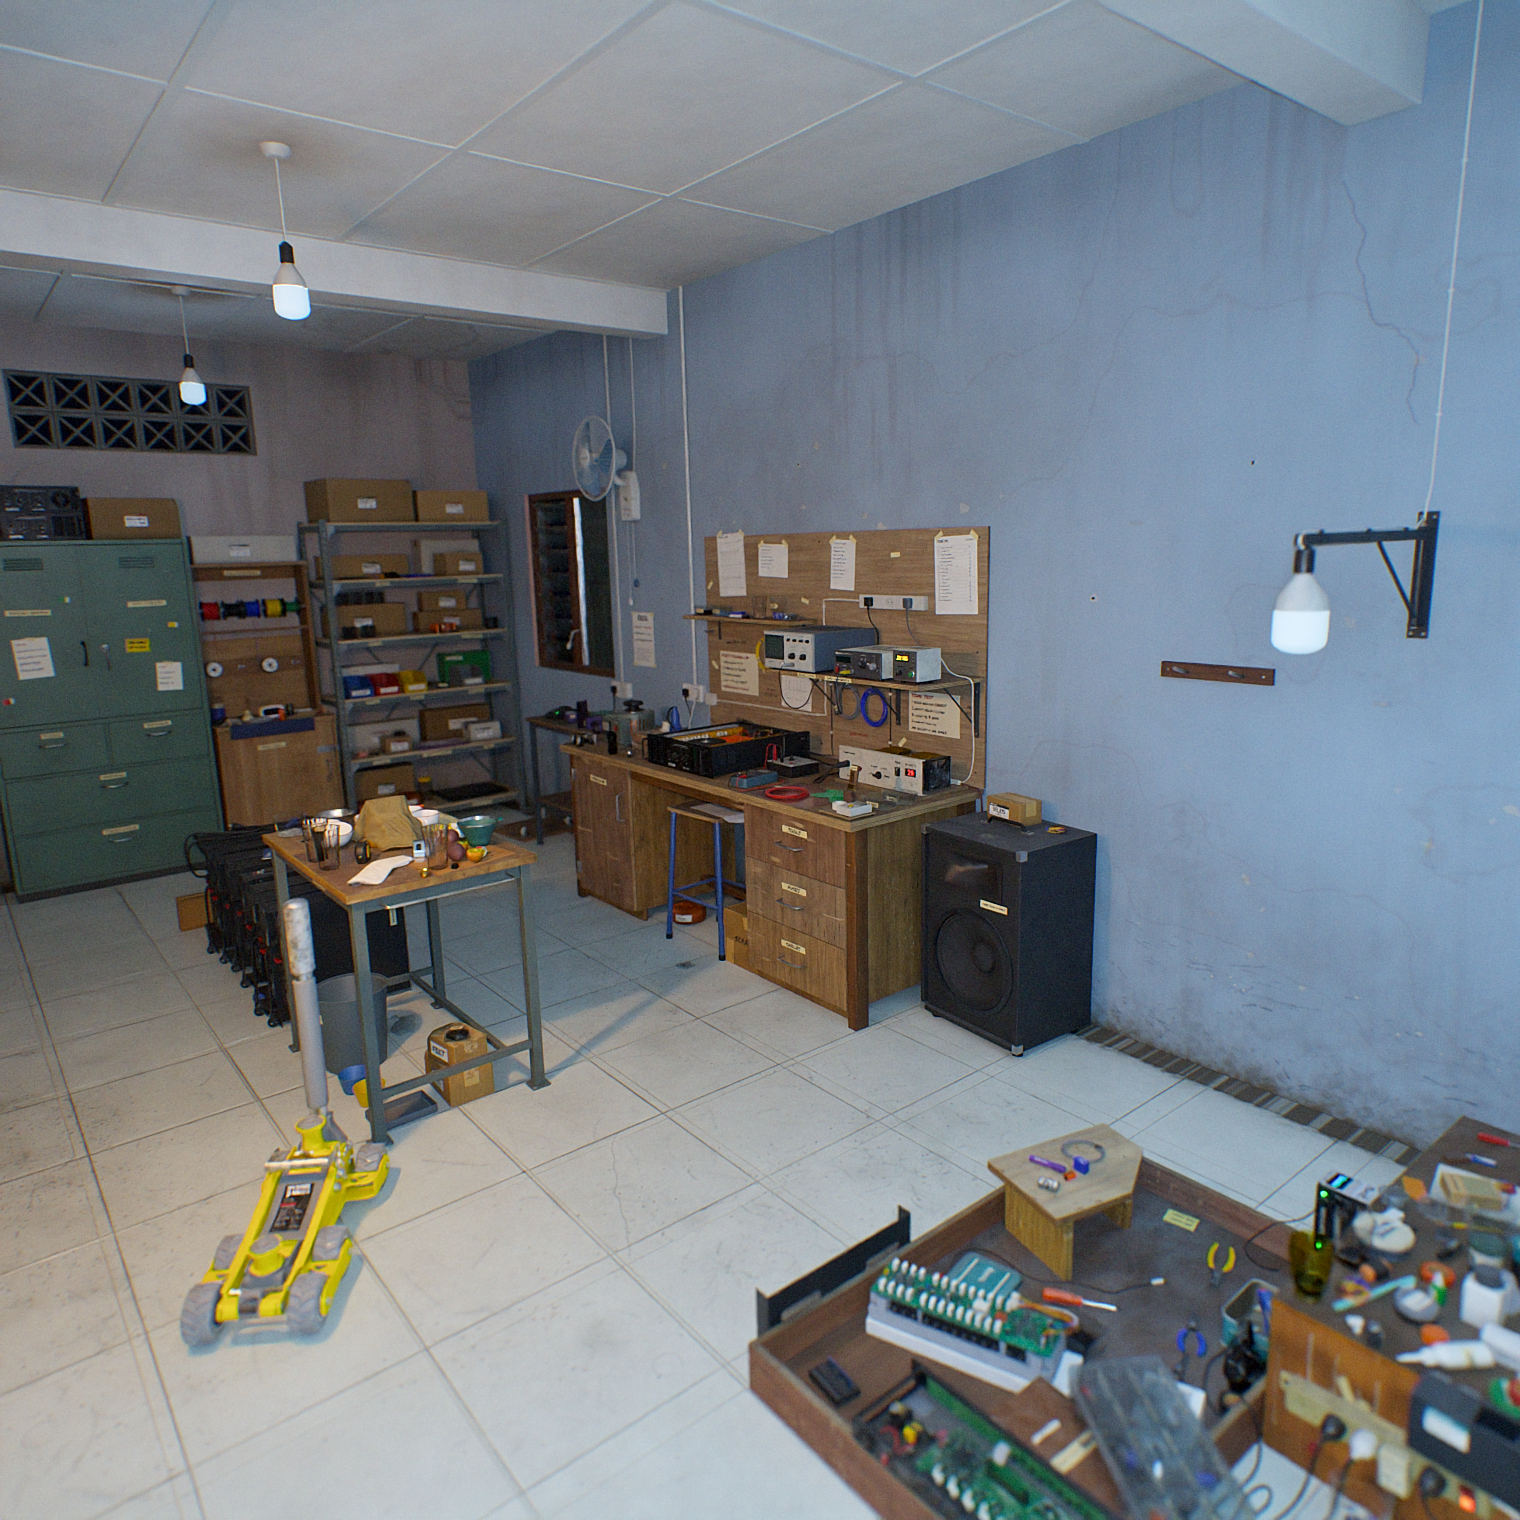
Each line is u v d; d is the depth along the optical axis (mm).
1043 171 3697
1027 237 3783
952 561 4234
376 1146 3097
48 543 5643
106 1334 2564
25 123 3219
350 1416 2299
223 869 4941
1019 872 3622
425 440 7311
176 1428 2283
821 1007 4241
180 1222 2984
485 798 7437
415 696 7021
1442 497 2890
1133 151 3434
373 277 4585
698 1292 2646
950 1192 3023
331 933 4252
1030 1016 3761
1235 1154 3175
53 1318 2624
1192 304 3352
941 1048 3875
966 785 4285
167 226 4090
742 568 5297
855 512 4648
